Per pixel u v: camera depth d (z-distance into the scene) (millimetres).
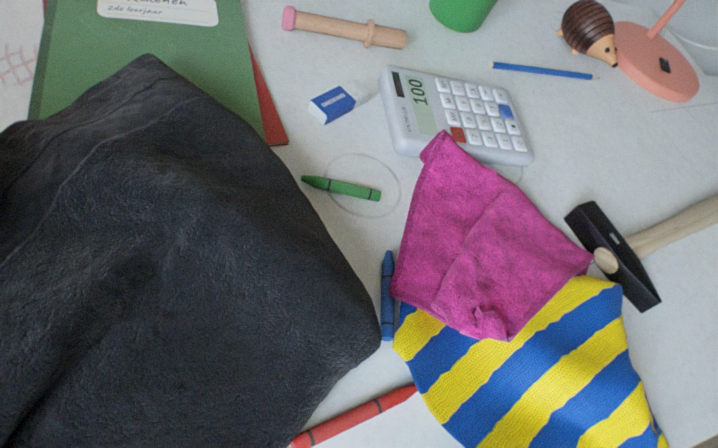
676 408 391
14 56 386
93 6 430
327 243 323
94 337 259
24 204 279
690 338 438
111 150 293
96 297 258
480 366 356
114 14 432
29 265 265
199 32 451
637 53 676
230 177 329
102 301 259
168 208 287
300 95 458
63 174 283
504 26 637
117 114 326
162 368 264
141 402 255
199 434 264
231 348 281
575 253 436
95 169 286
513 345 358
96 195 282
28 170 286
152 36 431
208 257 290
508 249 404
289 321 285
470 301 355
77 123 318
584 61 650
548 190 489
